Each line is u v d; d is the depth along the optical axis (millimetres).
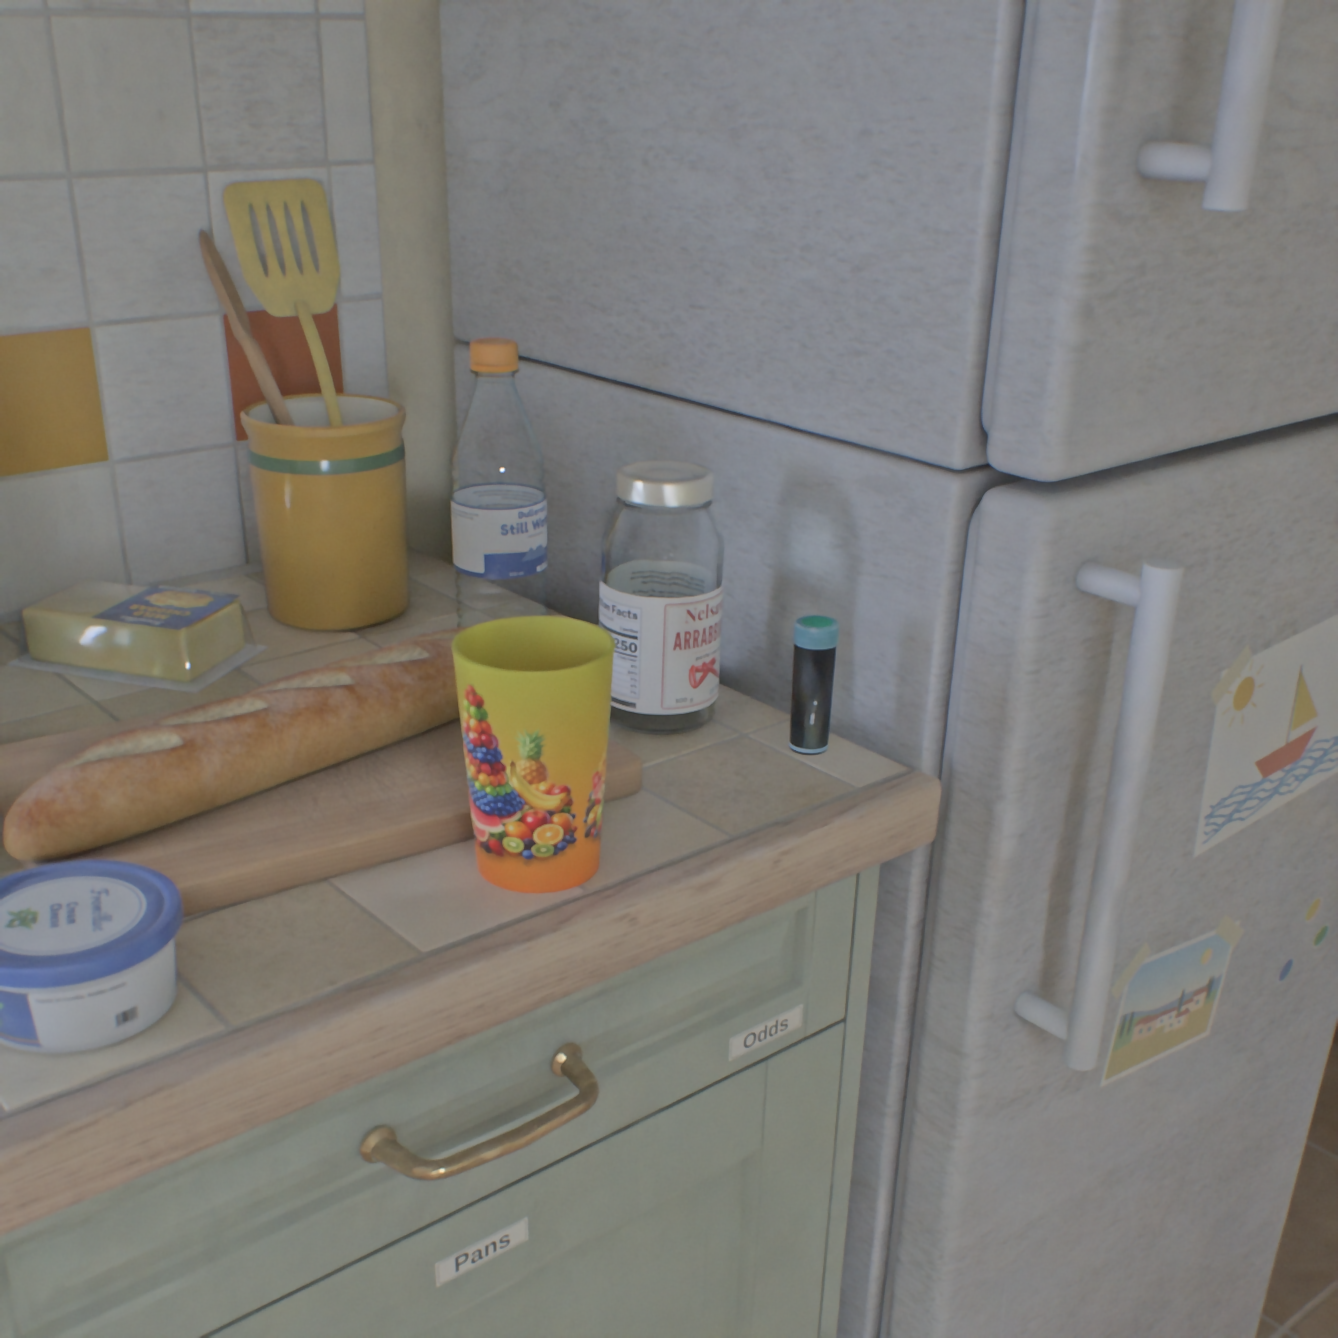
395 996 721
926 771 998
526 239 1159
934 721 982
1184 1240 1392
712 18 955
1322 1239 1902
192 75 1103
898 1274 1167
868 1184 1163
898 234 892
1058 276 819
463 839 852
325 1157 784
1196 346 901
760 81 940
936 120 851
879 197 895
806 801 905
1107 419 872
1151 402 893
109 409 1153
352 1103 792
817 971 992
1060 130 794
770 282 980
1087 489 899
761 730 996
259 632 1144
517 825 784
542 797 775
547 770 768
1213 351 914
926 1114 1090
